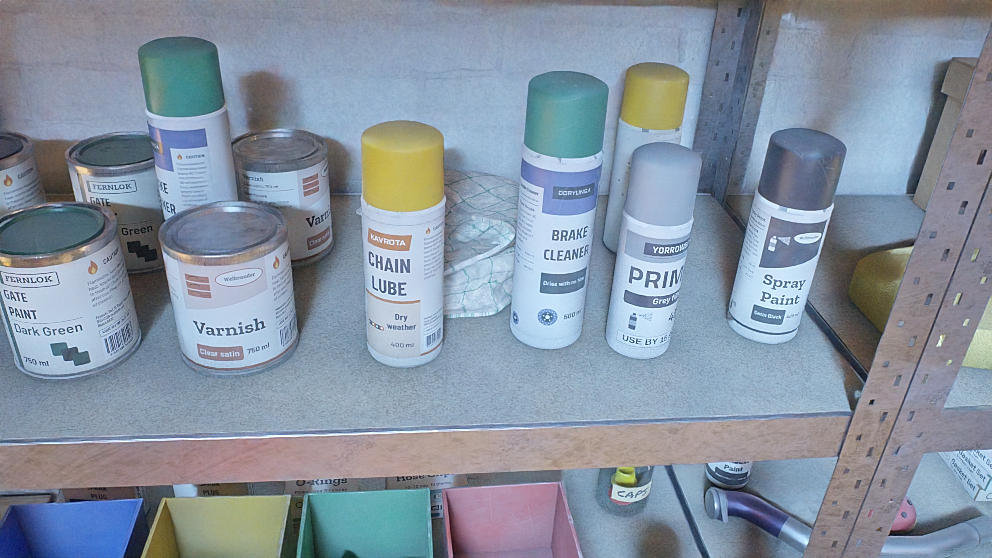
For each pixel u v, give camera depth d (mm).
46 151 921
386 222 602
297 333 694
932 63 985
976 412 662
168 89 639
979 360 707
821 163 640
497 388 655
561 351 706
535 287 675
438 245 630
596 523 1117
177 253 595
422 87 931
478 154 982
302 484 1093
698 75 960
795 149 643
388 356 666
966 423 667
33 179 763
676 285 670
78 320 614
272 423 604
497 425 616
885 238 938
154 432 589
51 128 908
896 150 1042
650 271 653
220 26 872
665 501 1160
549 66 935
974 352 704
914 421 654
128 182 733
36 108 894
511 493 1008
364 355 686
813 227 669
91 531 964
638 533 1105
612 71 946
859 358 719
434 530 1092
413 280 628
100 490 1044
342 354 685
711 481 1197
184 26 867
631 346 693
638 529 1111
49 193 947
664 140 795
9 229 619
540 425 619
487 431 613
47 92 887
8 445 570
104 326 632
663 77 768
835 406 656
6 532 912
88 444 578
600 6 906
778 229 675
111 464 589
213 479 608
